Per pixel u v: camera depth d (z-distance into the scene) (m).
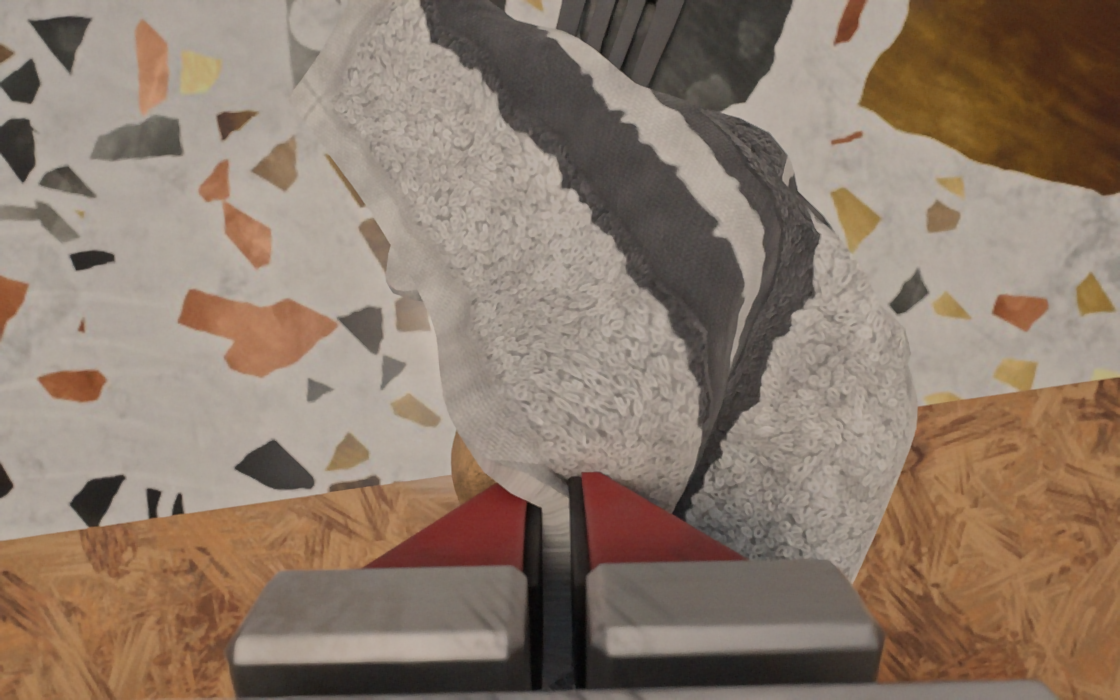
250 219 0.151
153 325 0.153
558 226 0.117
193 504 0.155
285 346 0.153
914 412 0.149
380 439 0.154
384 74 0.133
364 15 0.132
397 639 0.055
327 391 0.154
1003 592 0.158
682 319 0.099
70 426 0.154
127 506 0.155
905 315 0.153
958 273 0.153
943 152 0.151
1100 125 0.151
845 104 0.150
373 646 0.055
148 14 0.148
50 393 0.153
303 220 0.151
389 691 0.056
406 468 0.155
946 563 0.157
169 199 0.151
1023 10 0.149
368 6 0.132
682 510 0.141
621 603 0.059
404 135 0.133
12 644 0.158
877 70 0.150
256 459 0.154
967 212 0.152
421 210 0.132
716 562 0.064
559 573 0.087
